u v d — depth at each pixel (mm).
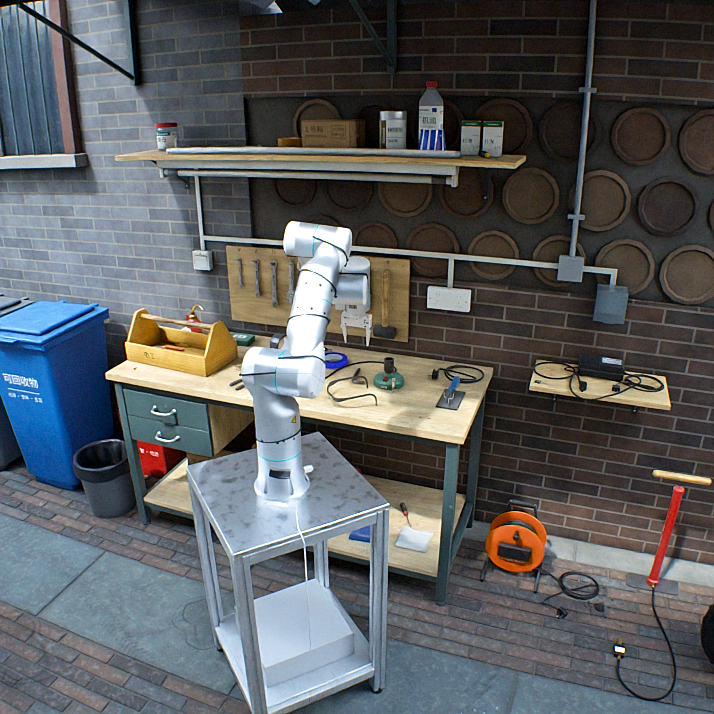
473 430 2637
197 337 2737
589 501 2634
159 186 2834
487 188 2300
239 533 1601
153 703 1979
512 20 2045
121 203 2950
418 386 2406
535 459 2656
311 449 1983
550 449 2612
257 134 2581
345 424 2238
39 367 2783
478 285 2462
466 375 2487
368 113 2370
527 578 2521
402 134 2231
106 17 2600
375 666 1956
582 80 2039
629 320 2290
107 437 3262
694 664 2053
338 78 2348
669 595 2382
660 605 2334
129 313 3194
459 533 2589
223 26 2429
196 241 2873
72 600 2413
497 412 2639
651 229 2147
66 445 2973
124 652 2178
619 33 1936
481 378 2440
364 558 2450
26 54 2814
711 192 2033
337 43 2296
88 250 3140
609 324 2325
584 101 2045
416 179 2129
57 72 2744
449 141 2299
